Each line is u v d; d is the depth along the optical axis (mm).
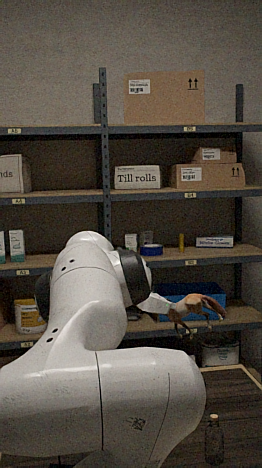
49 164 2657
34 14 2540
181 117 2343
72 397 477
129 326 2449
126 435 483
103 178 2265
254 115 2814
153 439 488
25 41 2551
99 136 2635
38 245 2707
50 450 479
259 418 1102
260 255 2452
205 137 2754
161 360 516
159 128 2278
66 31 2578
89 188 2712
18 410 469
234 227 2887
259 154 2851
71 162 2676
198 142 2780
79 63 2611
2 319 2471
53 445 475
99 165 2656
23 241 2374
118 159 2717
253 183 2870
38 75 2585
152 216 2794
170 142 2753
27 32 2546
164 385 494
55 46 2579
